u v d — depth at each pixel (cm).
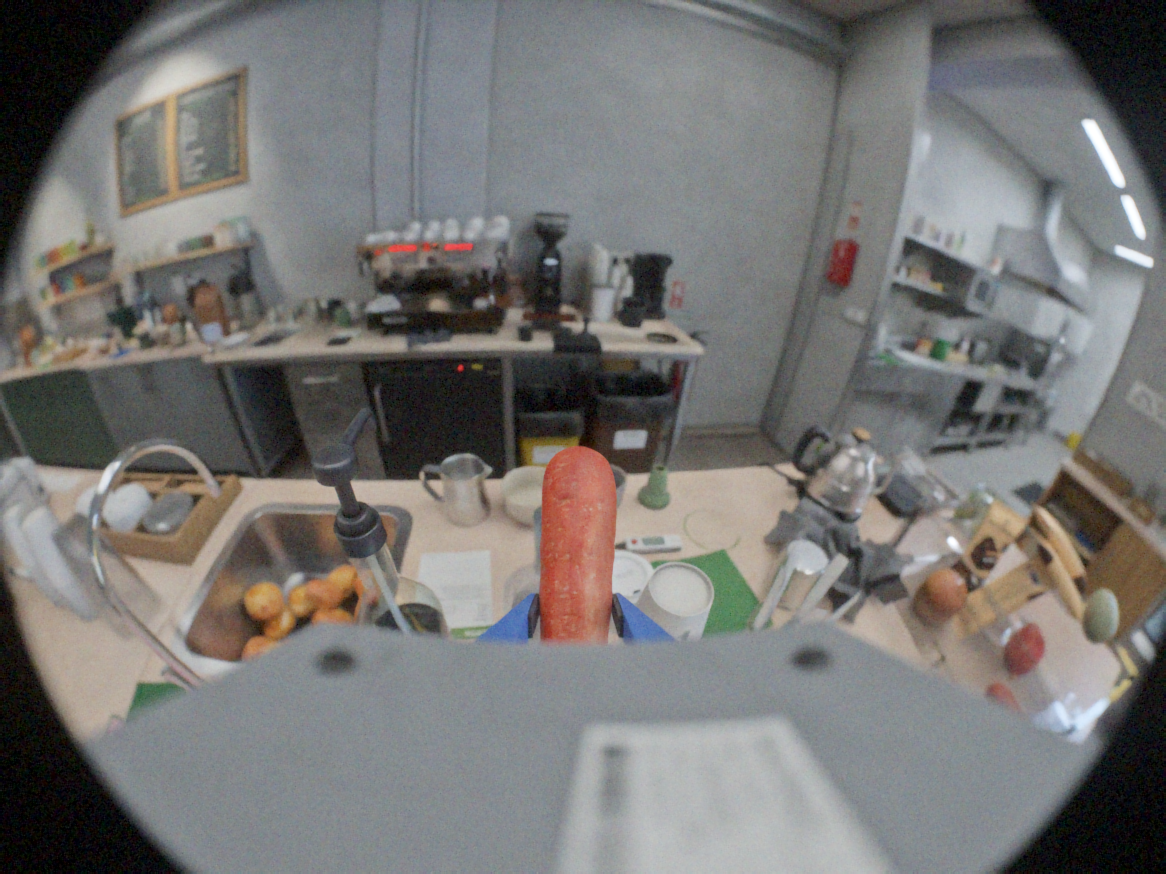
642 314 185.0
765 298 245.7
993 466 278.8
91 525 14.2
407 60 137.6
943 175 207.6
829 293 218.1
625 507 66.0
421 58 137.5
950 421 314.8
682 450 264.0
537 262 210.9
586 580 15.5
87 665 20.1
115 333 137.8
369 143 157.8
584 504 17.3
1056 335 335.0
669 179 196.7
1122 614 61.1
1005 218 232.2
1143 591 53.5
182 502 46.6
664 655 5.6
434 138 163.4
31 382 104.0
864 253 184.8
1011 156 197.5
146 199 127.7
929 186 212.3
